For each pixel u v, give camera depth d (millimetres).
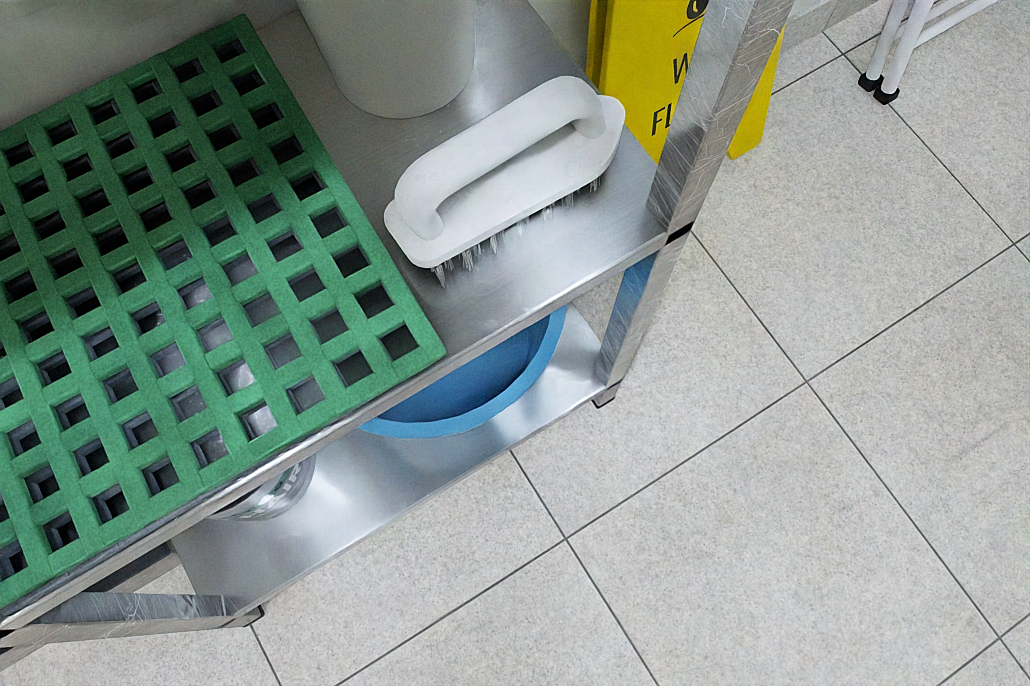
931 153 1039
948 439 917
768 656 843
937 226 1005
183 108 491
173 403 443
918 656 841
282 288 452
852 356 950
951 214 1010
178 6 504
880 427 922
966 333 958
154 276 455
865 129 1052
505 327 469
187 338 442
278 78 498
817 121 1056
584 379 841
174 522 434
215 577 779
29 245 462
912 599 860
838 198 1019
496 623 857
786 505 895
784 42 1063
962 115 1058
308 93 522
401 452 818
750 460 911
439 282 478
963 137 1047
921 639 847
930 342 955
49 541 419
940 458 910
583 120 444
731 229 1006
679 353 954
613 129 469
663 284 591
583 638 852
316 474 811
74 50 488
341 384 434
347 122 515
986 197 1018
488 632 855
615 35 709
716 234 1004
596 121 448
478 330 468
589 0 749
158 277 455
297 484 757
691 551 880
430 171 407
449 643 851
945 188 1022
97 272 456
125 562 441
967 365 945
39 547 406
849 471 906
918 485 900
